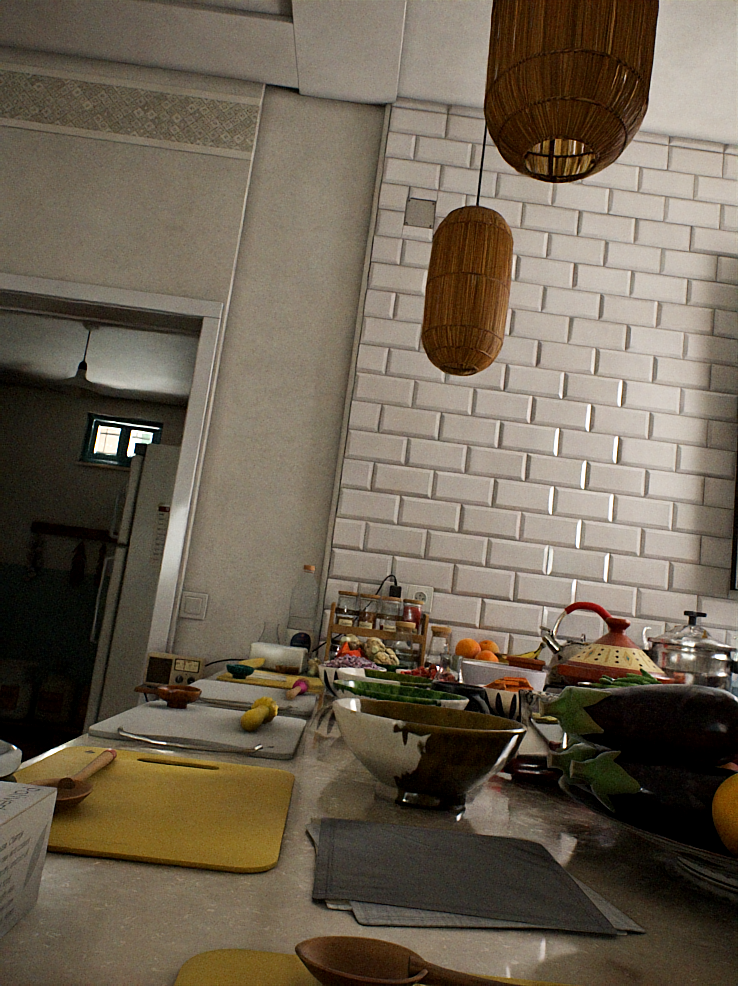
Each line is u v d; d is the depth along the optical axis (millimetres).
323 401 2575
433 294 1793
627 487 2536
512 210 2673
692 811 637
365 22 2373
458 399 2559
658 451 2560
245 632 2448
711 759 678
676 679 2188
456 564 2479
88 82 2680
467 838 653
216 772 780
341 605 2439
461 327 1739
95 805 609
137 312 2581
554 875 580
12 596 5762
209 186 2641
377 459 2519
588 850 681
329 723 1264
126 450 6025
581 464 2542
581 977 418
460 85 2628
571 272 2650
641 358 2608
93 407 6012
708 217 2700
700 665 2170
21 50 2692
